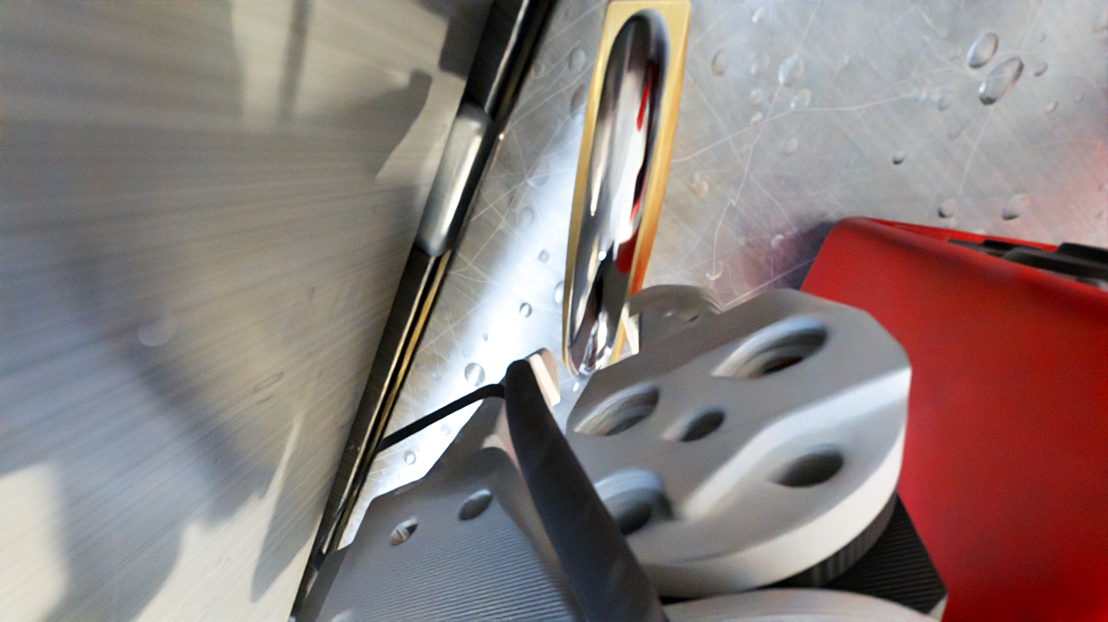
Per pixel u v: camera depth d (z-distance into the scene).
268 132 0.054
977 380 0.051
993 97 0.090
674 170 0.107
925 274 0.066
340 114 0.065
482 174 0.116
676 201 0.111
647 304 0.077
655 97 0.053
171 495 0.077
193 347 0.062
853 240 0.090
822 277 0.098
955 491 0.050
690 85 0.098
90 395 0.050
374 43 0.064
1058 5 0.082
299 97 0.056
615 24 0.069
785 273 0.116
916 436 0.058
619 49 0.054
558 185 0.113
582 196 0.084
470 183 0.120
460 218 0.129
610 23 0.069
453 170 0.116
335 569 0.064
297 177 0.064
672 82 0.072
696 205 0.110
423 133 0.093
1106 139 0.091
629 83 0.052
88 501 0.059
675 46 0.069
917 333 0.064
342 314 0.103
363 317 0.117
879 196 0.103
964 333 0.055
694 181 0.108
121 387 0.054
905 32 0.088
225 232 0.056
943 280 0.062
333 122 0.065
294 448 0.120
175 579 0.095
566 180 0.112
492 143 0.119
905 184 0.101
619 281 0.062
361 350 0.129
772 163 0.103
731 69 0.095
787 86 0.095
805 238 0.110
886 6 0.086
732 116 0.099
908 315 0.068
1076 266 0.067
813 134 0.099
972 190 0.099
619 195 0.056
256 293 0.069
